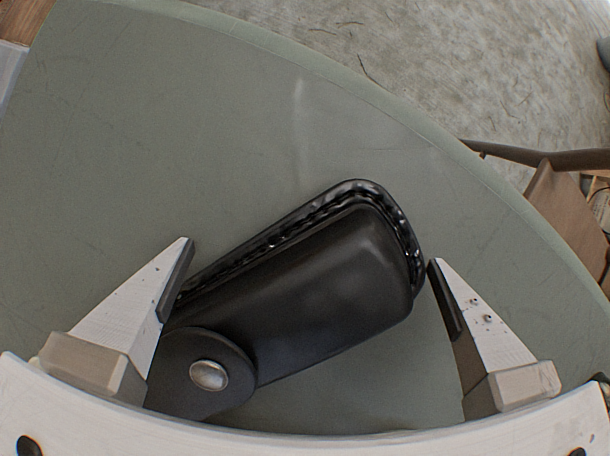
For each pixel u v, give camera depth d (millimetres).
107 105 97
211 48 94
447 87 783
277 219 109
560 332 125
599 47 658
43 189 103
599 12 605
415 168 105
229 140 102
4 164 99
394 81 782
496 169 840
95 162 102
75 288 114
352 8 727
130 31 90
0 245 109
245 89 98
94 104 96
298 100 99
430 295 116
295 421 131
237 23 95
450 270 95
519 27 713
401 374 125
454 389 129
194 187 105
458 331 75
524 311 120
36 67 88
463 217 109
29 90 91
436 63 766
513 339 68
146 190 105
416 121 104
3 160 98
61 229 108
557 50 721
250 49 94
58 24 83
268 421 131
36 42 84
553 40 710
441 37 744
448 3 710
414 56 763
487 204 108
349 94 99
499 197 108
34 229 108
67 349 50
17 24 254
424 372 125
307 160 104
